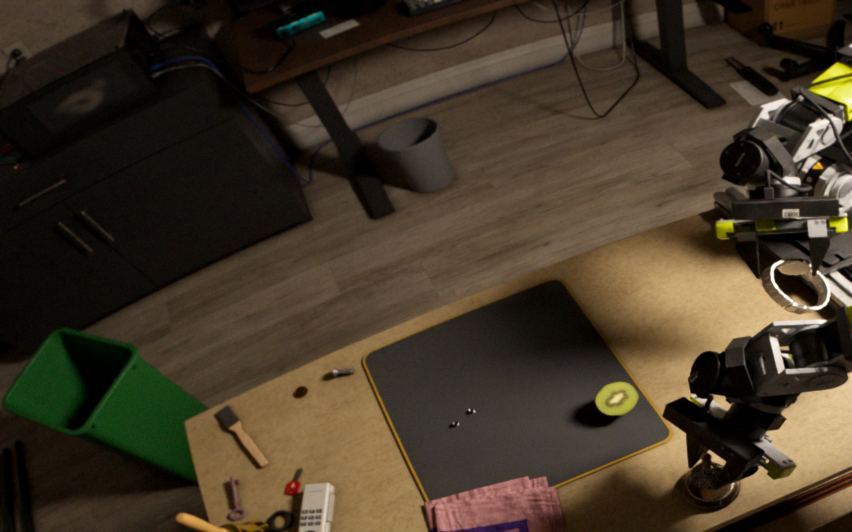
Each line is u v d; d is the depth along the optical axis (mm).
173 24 1689
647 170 2273
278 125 2290
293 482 985
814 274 910
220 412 1039
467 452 1000
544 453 997
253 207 1999
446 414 1029
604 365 1060
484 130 2416
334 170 2359
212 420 1040
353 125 2458
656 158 2301
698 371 791
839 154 945
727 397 821
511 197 2234
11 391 1377
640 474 984
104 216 1704
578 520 955
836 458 989
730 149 805
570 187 2246
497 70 2534
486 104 2497
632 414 1022
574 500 968
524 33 2428
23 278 1699
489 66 2498
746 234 893
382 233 2185
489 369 1062
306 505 948
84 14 1474
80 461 1831
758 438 860
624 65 2589
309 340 1995
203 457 1010
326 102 1938
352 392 1055
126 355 1475
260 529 936
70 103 1361
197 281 2138
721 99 2411
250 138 1792
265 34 1652
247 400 1055
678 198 2206
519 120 2435
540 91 2521
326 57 1542
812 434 1006
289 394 1057
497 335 1090
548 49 2542
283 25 1589
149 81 1449
